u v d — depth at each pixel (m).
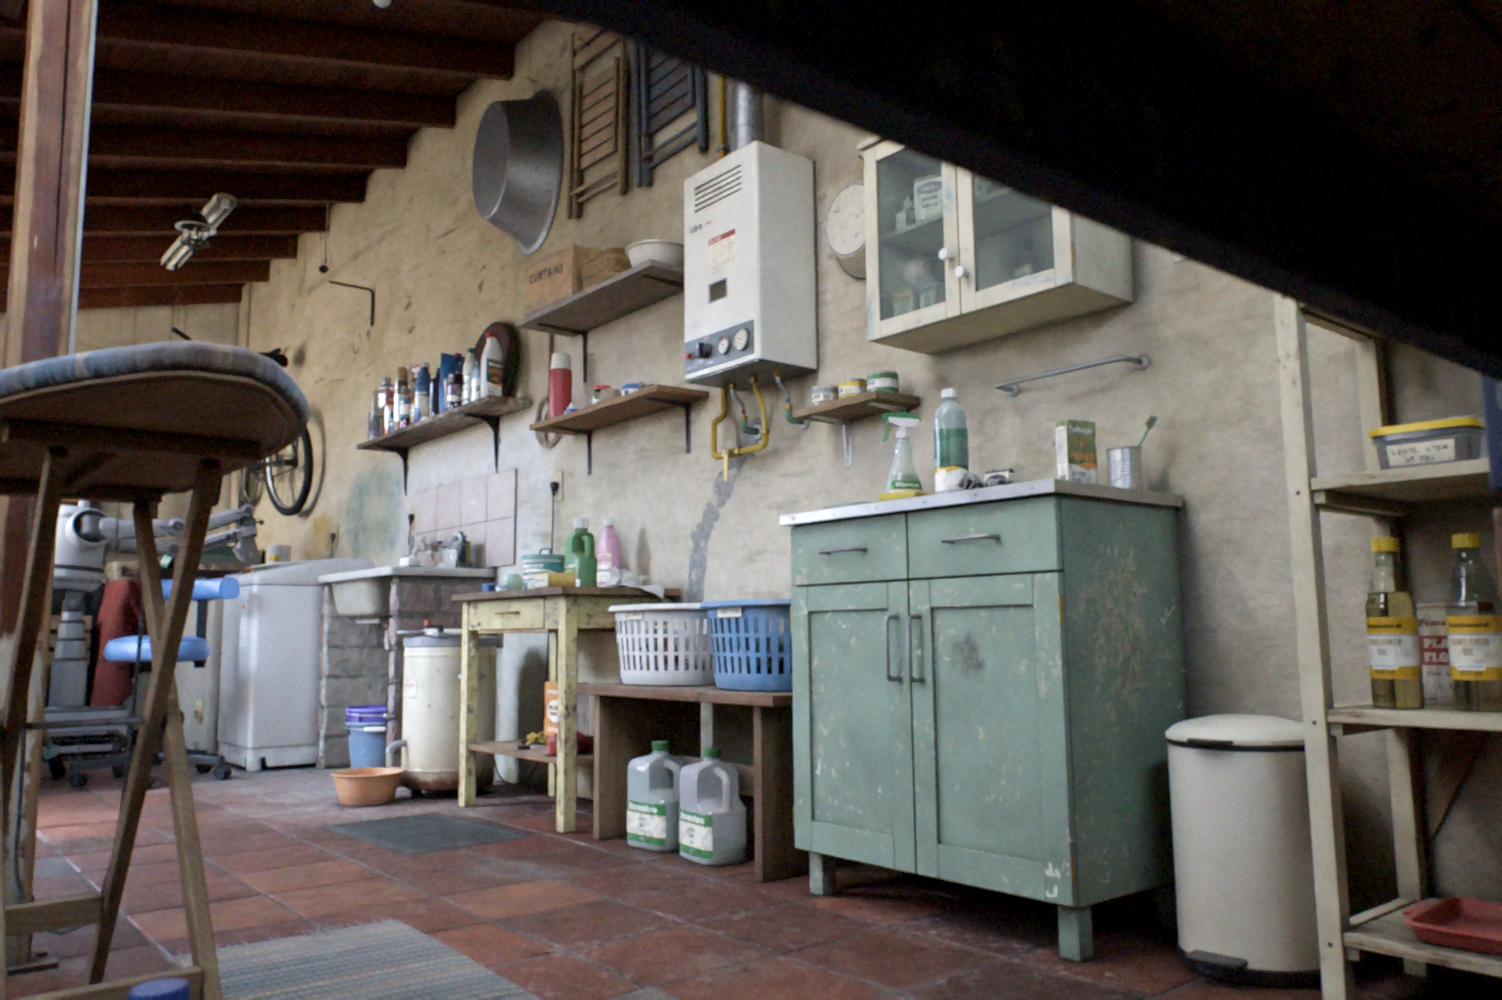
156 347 1.040
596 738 3.301
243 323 8.190
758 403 3.486
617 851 3.086
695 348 3.351
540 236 4.674
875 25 0.325
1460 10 0.434
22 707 1.409
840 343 3.213
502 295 4.941
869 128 0.345
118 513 7.667
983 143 0.357
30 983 1.952
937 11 0.345
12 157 5.205
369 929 2.277
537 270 4.197
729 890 2.605
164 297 7.938
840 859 2.847
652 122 4.031
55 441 1.260
